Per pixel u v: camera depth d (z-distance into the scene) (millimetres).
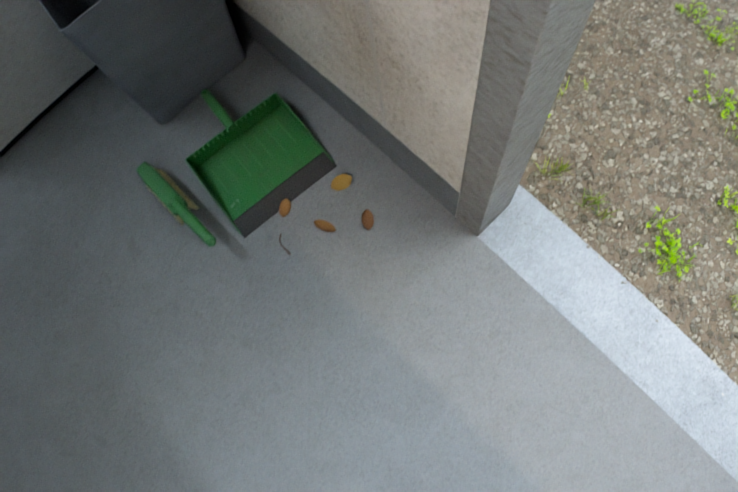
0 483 737
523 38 402
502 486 764
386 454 782
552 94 558
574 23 424
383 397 813
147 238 906
